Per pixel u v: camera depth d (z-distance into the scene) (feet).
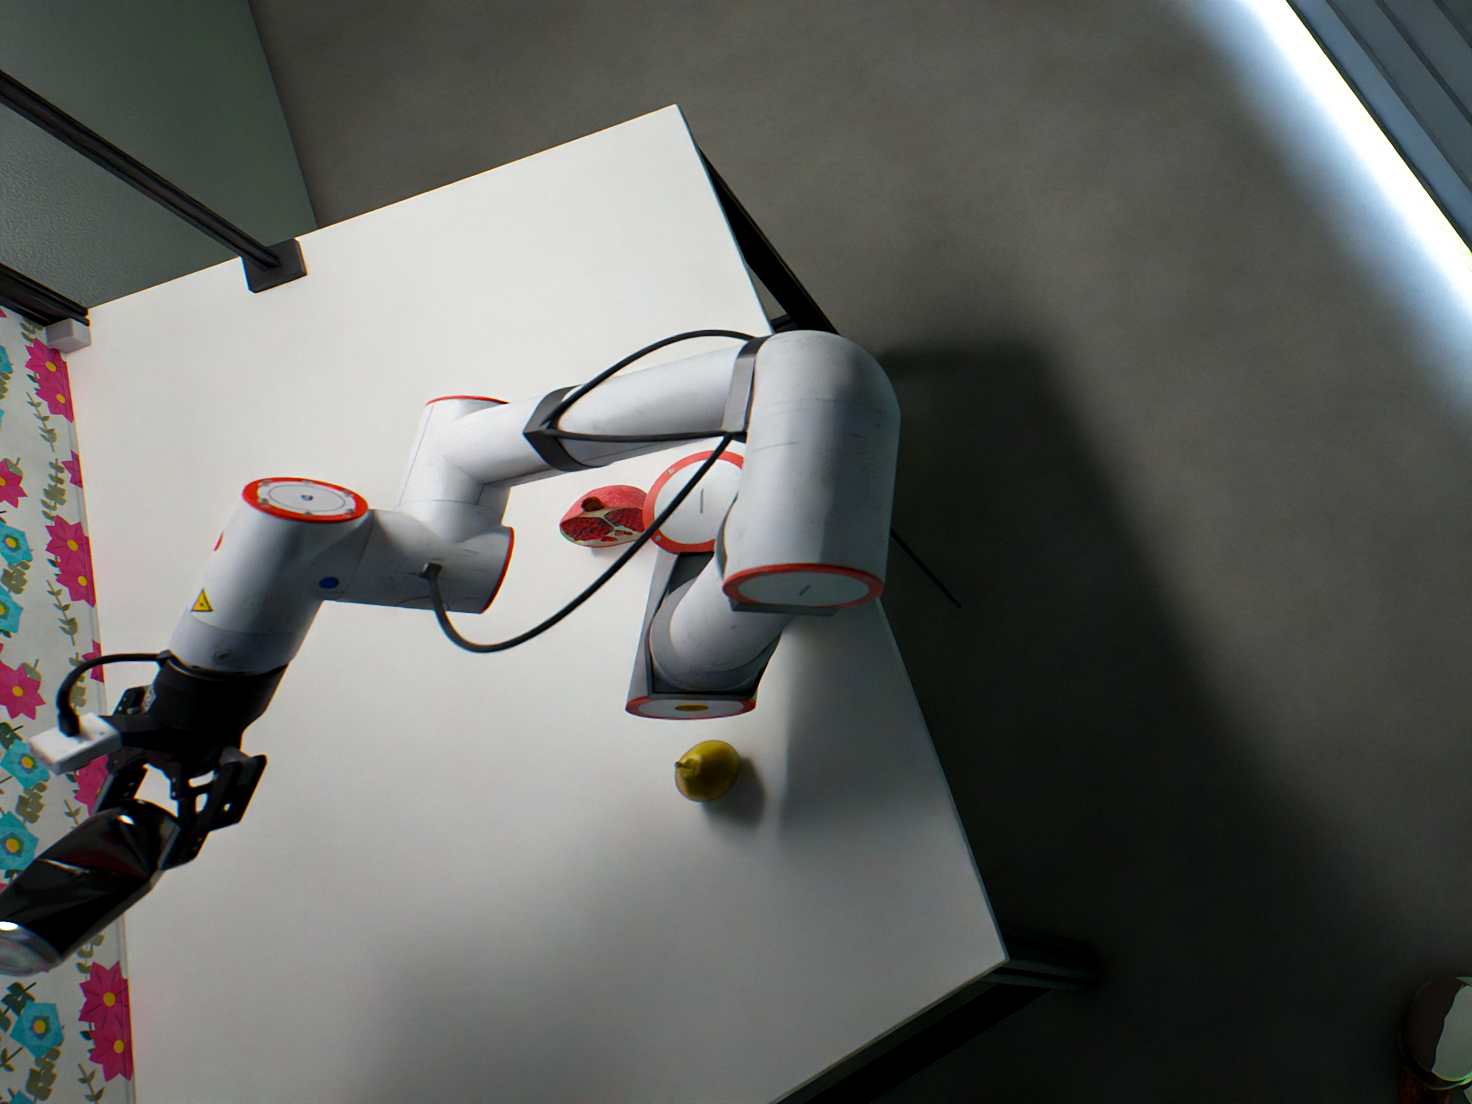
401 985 4.603
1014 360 8.597
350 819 4.854
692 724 4.954
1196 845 7.165
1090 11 10.016
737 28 9.999
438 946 4.651
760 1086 4.417
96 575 5.313
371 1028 4.550
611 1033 4.506
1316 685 7.542
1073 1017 6.816
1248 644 7.663
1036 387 8.498
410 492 3.937
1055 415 8.398
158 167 7.774
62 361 5.735
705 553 4.506
